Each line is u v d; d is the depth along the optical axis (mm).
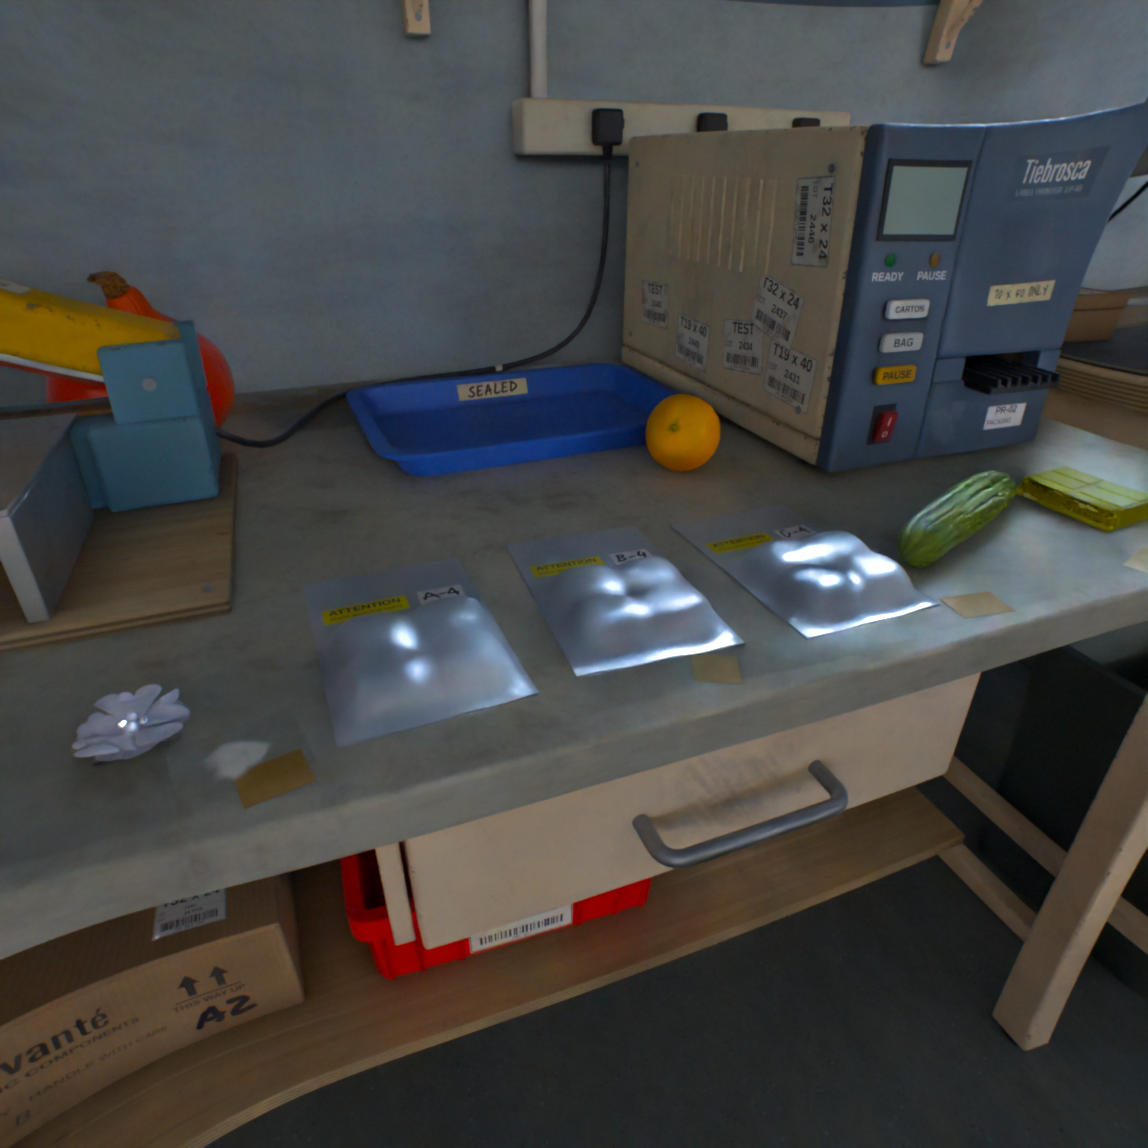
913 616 441
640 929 859
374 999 780
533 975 808
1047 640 451
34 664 395
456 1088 880
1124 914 896
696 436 601
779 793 456
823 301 584
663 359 849
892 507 579
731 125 904
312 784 321
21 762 329
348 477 632
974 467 657
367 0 752
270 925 705
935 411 629
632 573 445
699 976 1011
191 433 534
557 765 343
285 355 884
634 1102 867
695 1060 910
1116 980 1016
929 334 588
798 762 449
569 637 411
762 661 401
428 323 928
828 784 439
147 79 722
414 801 321
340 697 360
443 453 603
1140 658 1129
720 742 378
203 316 831
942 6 971
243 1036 743
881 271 544
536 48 808
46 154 722
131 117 729
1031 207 567
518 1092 876
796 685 383
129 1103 705
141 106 728
